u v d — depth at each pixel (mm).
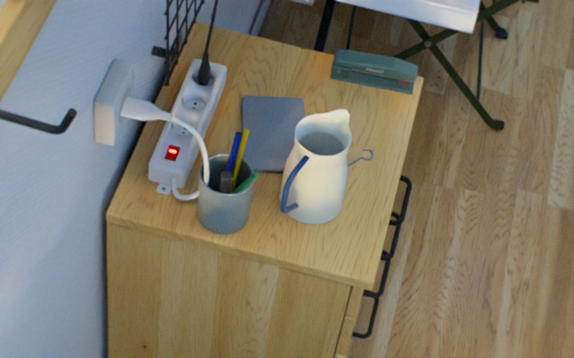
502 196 2776
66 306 1777
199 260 1848
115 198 1829
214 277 1871
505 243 2690
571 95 3007
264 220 1832
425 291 2585
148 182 1855
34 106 1374
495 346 2516
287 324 1919
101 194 1816
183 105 1928
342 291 1819
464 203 2751
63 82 1465
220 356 2037
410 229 2687
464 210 2738
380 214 1863
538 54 3089
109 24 1611
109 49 1644
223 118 1954
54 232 1602
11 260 1439
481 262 2650
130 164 1873
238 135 1745
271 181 1882
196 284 1897
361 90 2027
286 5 3107
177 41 1931
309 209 1808
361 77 2037
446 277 2614
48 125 1142
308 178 1767
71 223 1680
